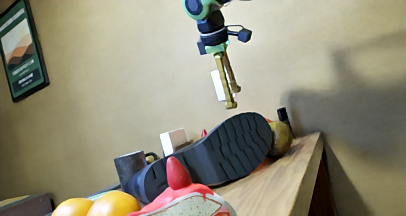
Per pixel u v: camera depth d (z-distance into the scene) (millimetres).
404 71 672
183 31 978
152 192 389
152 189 390
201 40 576
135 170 636
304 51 782
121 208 283
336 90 751
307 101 792
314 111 785
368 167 730
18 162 1649
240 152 490
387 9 677
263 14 831
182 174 244
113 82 1178
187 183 245
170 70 1022
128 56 1120
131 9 1089
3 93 1658
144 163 661
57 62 1363
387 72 689
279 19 808
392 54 680
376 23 691
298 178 387
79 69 1283
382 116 703
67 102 1354
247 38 543
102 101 1224
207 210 238
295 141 713
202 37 564
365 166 733
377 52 695
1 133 1718
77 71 1292
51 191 1502
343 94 743
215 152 463
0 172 1773
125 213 281
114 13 1137
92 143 1287
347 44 727
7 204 1405
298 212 310
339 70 742
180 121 1021
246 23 860
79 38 1263
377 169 720
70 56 1308
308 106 791
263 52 842
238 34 548
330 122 766
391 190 709
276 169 474
